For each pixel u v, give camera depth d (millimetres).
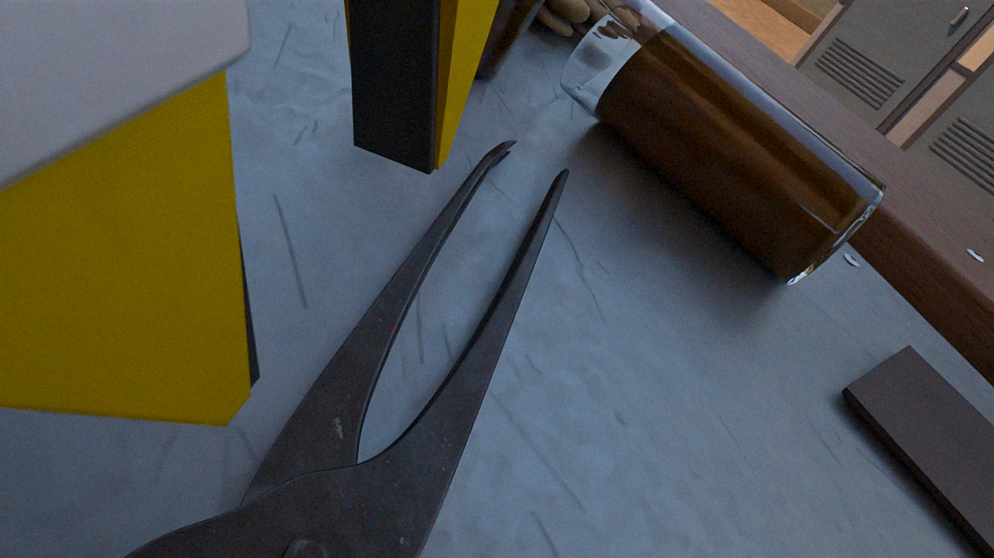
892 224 318
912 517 169
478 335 144
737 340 202
